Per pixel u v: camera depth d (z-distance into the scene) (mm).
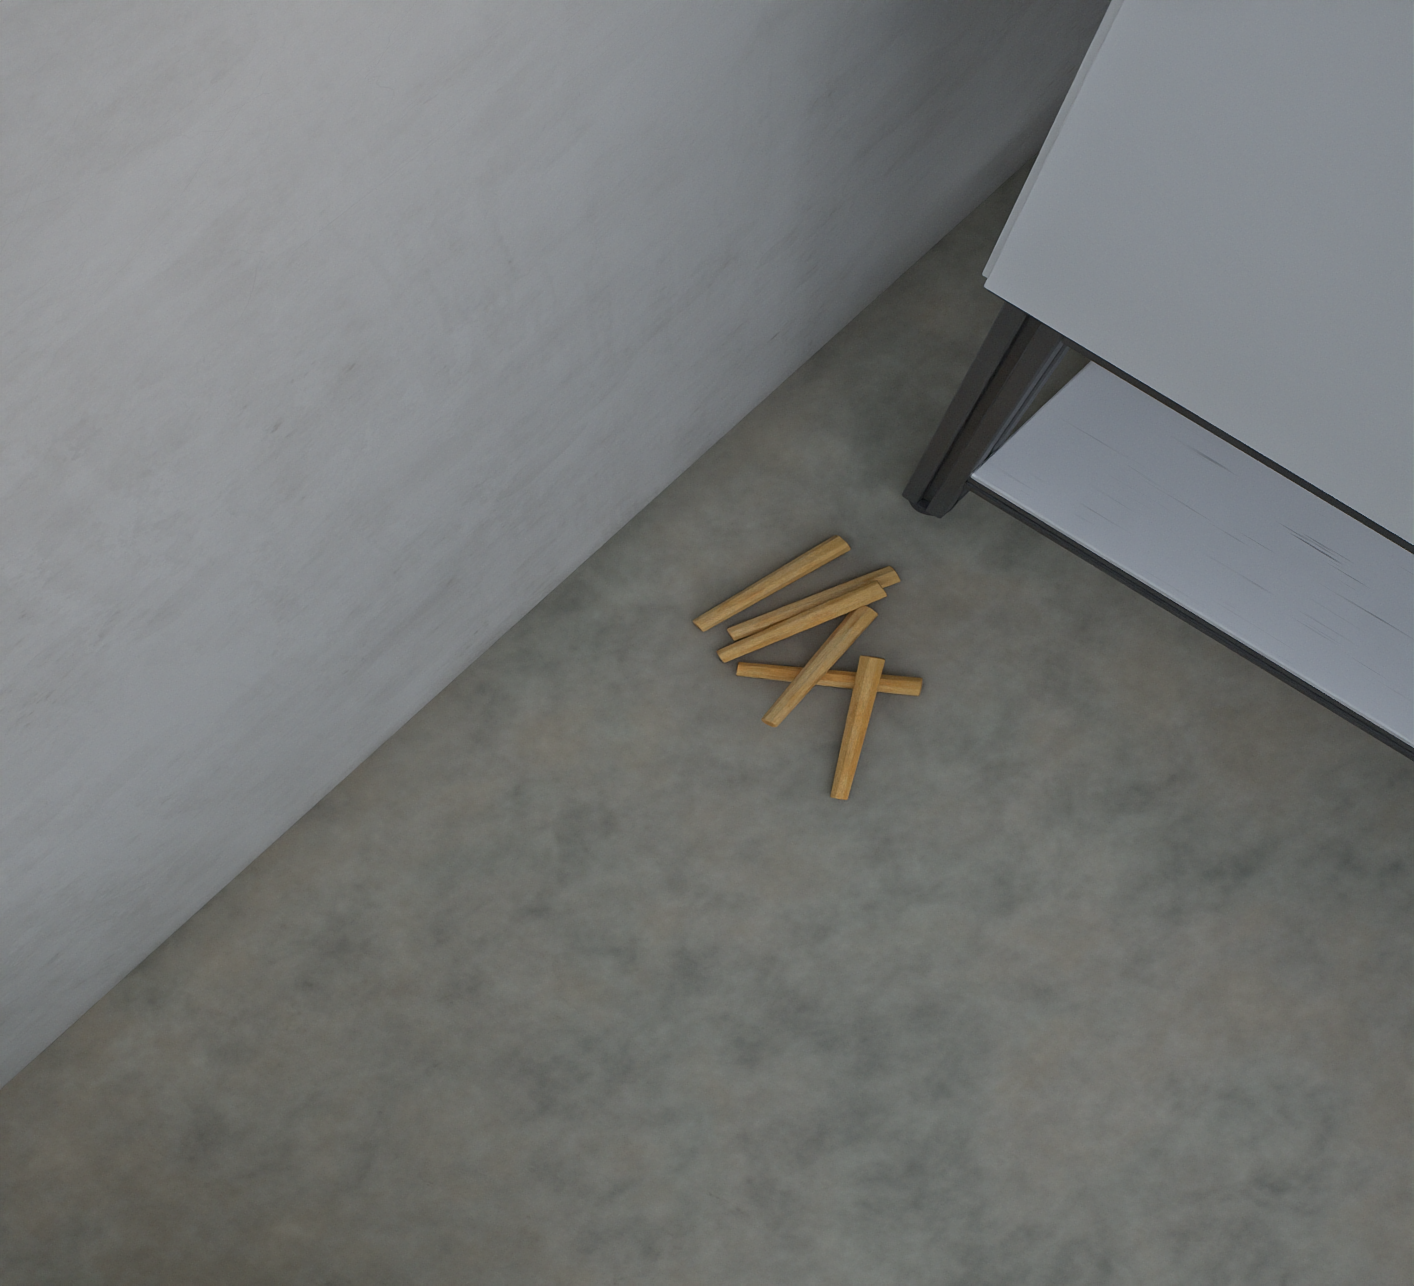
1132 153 966
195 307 792
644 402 1560
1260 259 990
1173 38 849
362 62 730
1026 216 1108
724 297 1477
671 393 1610
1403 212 870
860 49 1216
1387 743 1727
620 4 871
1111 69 904
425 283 969
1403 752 1724
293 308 869
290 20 666
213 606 1133
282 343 892
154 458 887
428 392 1114
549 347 1227
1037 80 1710
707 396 1733
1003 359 1421
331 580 1282
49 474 815
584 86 917
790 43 1100
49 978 1616
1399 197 860
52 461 807
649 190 1122
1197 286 1062
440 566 1484
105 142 639
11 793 1130
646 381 1506
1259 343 1082
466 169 890
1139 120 932
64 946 1561
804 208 1441
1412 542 1218
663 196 1152
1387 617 1699
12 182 617
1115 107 934
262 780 1621
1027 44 1563
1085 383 1728
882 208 1651
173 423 871
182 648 1154
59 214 654
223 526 1034
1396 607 1700
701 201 1221
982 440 1604
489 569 1627
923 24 1280
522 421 1323
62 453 808
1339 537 1709
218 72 658
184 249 743
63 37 575
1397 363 1007
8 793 1125
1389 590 1702
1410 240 888
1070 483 1714
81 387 772
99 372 773
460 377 1137
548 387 1303
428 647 1696
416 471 1226
